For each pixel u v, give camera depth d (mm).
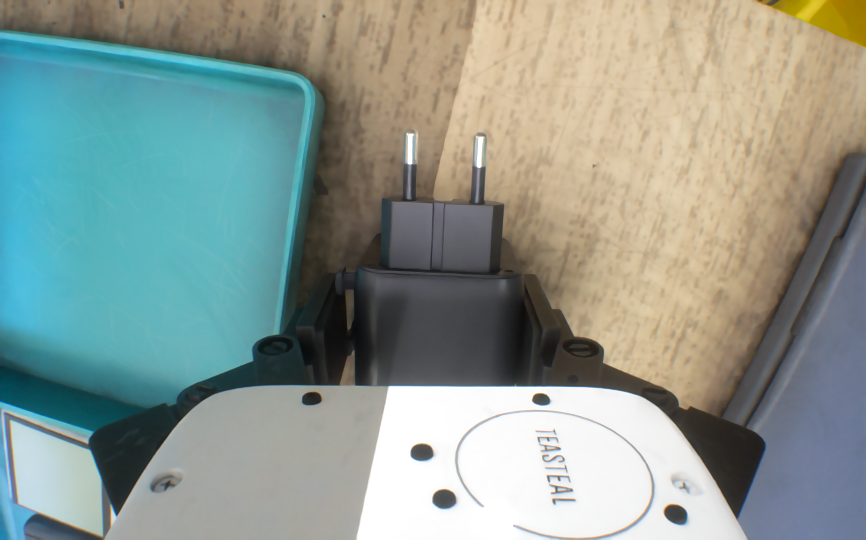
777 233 187
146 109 177
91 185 186
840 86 171
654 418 93
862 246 161
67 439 194
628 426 90
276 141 180
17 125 180
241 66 148
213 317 198
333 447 82
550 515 68
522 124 179
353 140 183
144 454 101
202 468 78
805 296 178
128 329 201
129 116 178
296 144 180
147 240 191
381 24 172
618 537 65
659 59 172
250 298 196
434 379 151
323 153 184
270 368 120
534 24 170
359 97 179
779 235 187
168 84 175
